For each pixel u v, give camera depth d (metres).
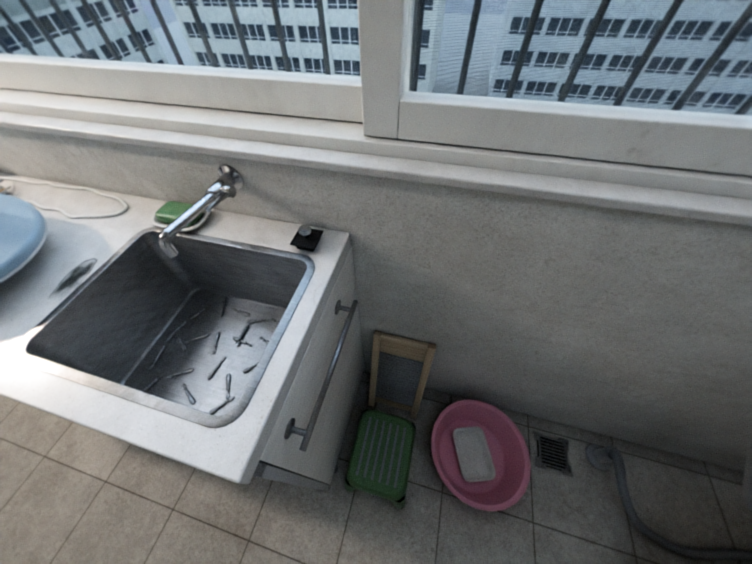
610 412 0.956
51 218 0.690
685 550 0.896
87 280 0.566
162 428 0.400
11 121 0.635
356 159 0.496
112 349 0.629
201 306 0.786
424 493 1.024
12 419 1.221
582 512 0.979
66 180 0.769
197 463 0.374
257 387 0.430
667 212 0.406
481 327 0.775
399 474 0.896
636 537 0.937
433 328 0.847
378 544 0.947
